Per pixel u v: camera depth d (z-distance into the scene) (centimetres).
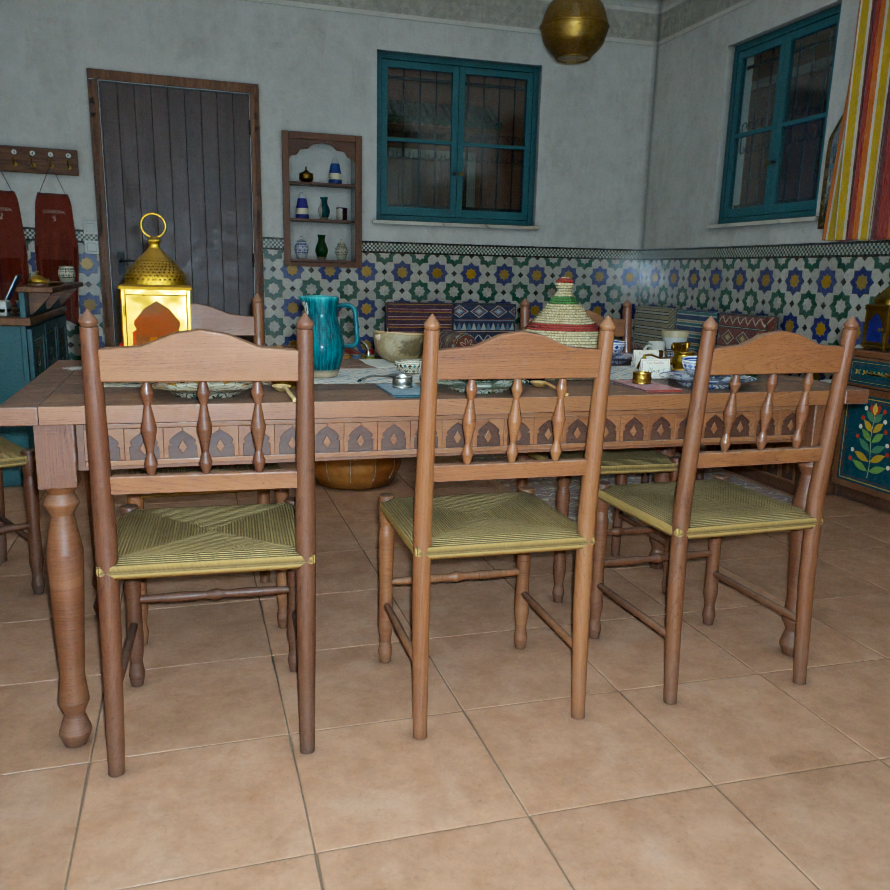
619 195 650.0
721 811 167.2
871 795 174.2
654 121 641.8
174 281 199.8
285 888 143.8
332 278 600.4
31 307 389.2
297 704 203.2
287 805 165.5
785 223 507.3
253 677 215.9
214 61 552.3
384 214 607.7
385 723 195.6
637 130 643.7
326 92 575.2
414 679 187.0
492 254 630.3
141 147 550.2
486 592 276.3
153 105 547.5
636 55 631.9
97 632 240.6
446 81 616.5
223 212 571.8
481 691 211.3
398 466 410.4
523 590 231.5
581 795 170.7
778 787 175.6
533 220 638.1
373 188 596.5
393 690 210.8
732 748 189.3
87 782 172.0
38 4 519.6
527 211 637.5
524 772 177.9
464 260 625.1
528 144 627.5
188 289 199.4
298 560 174.2
